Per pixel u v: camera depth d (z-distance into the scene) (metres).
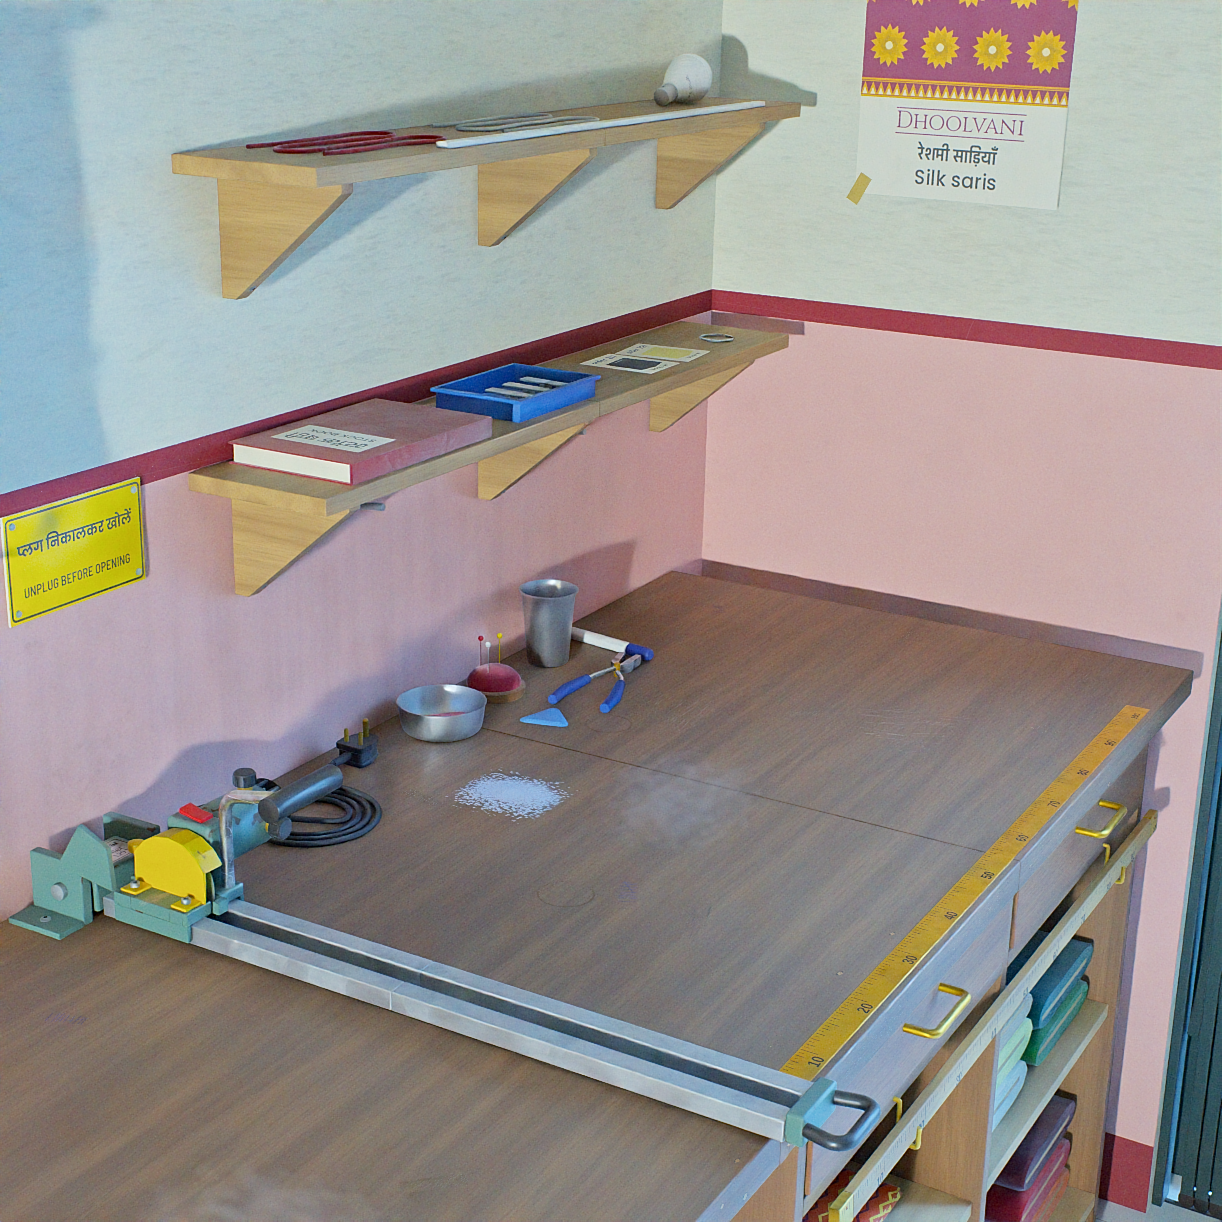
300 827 2.010
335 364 2.095
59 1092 1.547
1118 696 2.412
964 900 1.886
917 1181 2.260
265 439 1.960
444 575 2.348
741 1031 1.652
